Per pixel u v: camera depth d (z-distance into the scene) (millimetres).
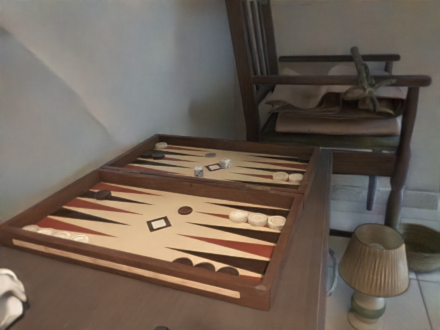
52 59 560
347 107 1076
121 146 766
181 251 419
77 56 614
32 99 529
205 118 1268
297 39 1449
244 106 1042
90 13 637
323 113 1022
